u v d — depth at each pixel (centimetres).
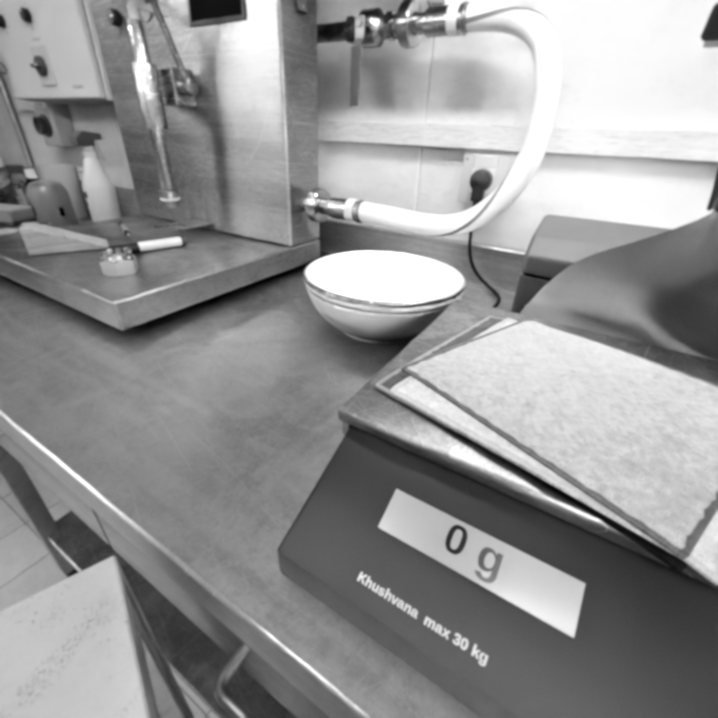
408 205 84.7
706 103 55.0
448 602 20.4
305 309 64.9
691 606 18.3
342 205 70.1
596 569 19.9
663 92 56.8
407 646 20.0
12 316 58.3
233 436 37.4
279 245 77.9
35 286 62.1
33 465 49.7
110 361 48.3
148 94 67.9
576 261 50.8
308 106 69.2
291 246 76.9
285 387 44.9
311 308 65.4
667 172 60.2
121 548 41.7
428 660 19.4
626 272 45.1
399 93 76.1
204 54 68.5
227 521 29.2
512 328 39.3
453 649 19.2
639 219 64.5
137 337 54.0
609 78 59.3
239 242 78.8
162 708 33.1
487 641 19.1
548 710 17.2
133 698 20.9
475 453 24.6
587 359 34.2
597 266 46.2
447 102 72.3
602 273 46.8
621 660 17.7
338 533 23.6
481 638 19.2
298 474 33.5
